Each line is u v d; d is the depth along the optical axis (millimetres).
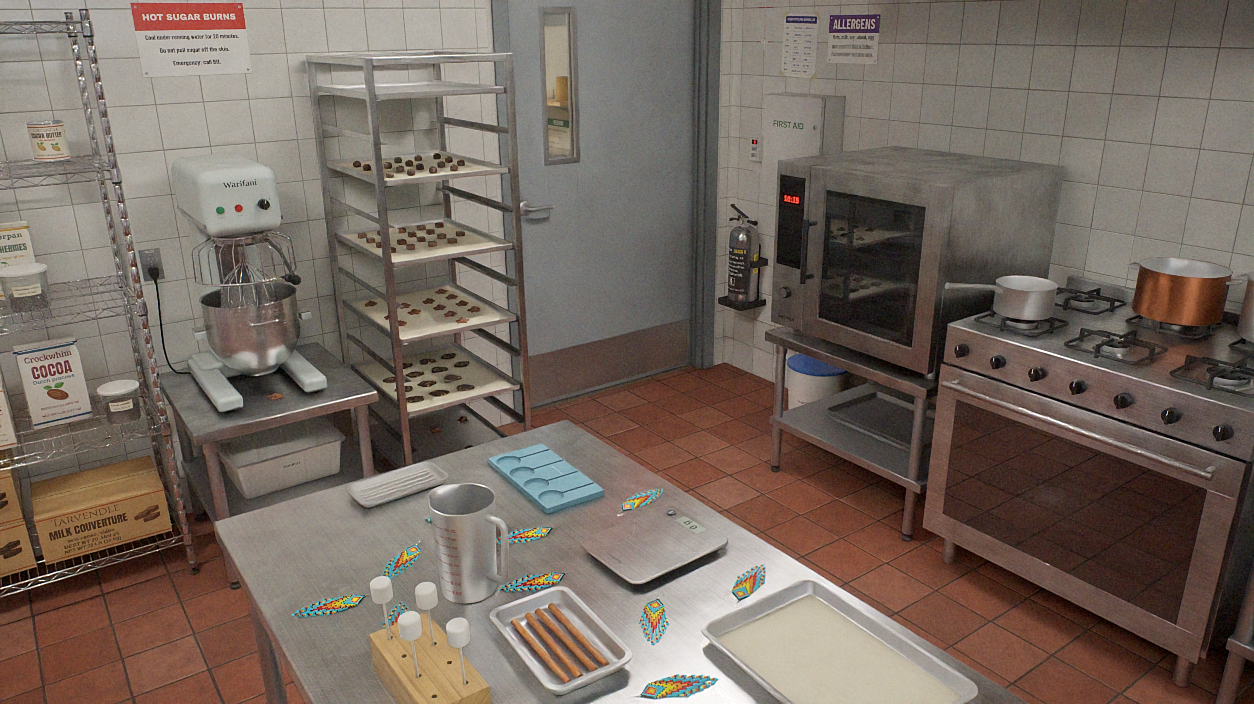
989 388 2783
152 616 2918
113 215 3111
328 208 3481
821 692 1256
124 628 2860
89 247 3094
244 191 2824
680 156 4585
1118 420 2496
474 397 3380
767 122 4210
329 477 3280
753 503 3569
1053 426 2632
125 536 3030
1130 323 2822
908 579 3068
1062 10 3143
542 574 1541
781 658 1325
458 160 3351
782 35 4221
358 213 3235
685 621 1418
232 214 2821
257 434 3339
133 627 2864
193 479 3275
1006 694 1254
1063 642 2745
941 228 2875
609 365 4678
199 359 3235
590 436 2063
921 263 2966
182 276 3293
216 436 2847
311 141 3433
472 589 1458
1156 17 2903
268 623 1429
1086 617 2859
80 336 3150
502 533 1412
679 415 4384
